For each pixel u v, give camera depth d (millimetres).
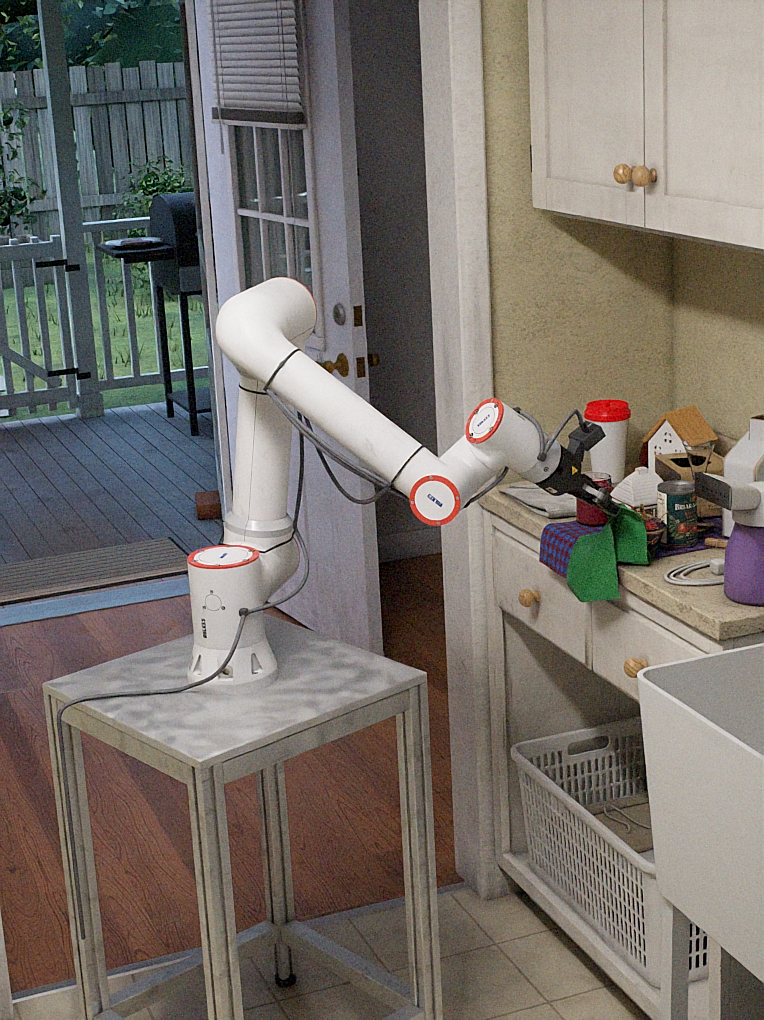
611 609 2835
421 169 5453
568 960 3283
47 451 7508
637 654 2773
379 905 3517
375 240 5454
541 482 2663
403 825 2824
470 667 3393
